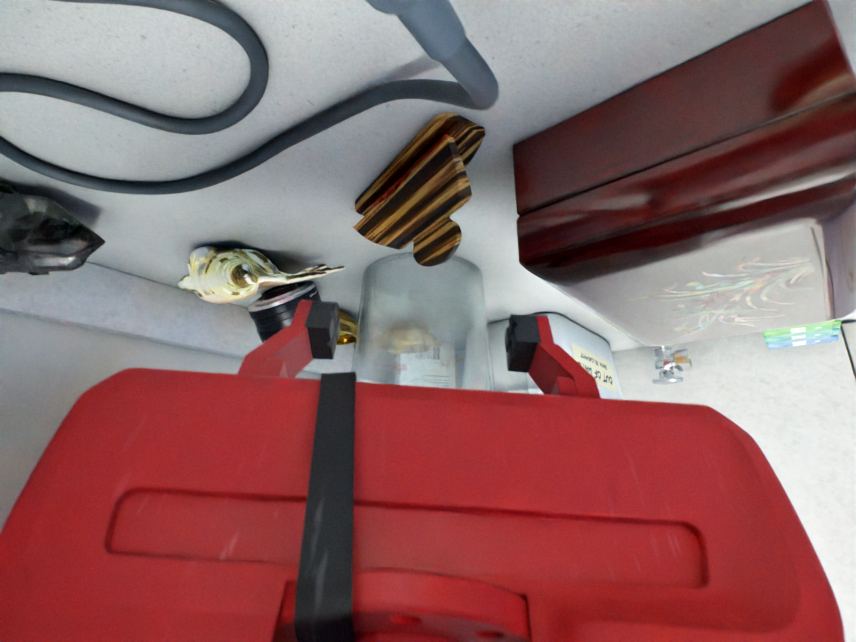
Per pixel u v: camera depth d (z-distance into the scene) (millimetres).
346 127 219
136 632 92
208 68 187
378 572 90
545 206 209
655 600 100
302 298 365
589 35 172
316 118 208
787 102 155
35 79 188
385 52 179
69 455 118
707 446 130
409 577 90
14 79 187
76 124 218
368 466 121
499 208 288
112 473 116
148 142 230
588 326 534
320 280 402
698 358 589
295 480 117
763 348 550
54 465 116
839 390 499
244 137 226
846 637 450
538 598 99
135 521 110
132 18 166
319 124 208
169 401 132
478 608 89
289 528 111
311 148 234
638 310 244
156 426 126
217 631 93
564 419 135
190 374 140
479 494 117
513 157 228
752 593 101
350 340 500
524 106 206
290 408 132
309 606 85
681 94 180
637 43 175
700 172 168
